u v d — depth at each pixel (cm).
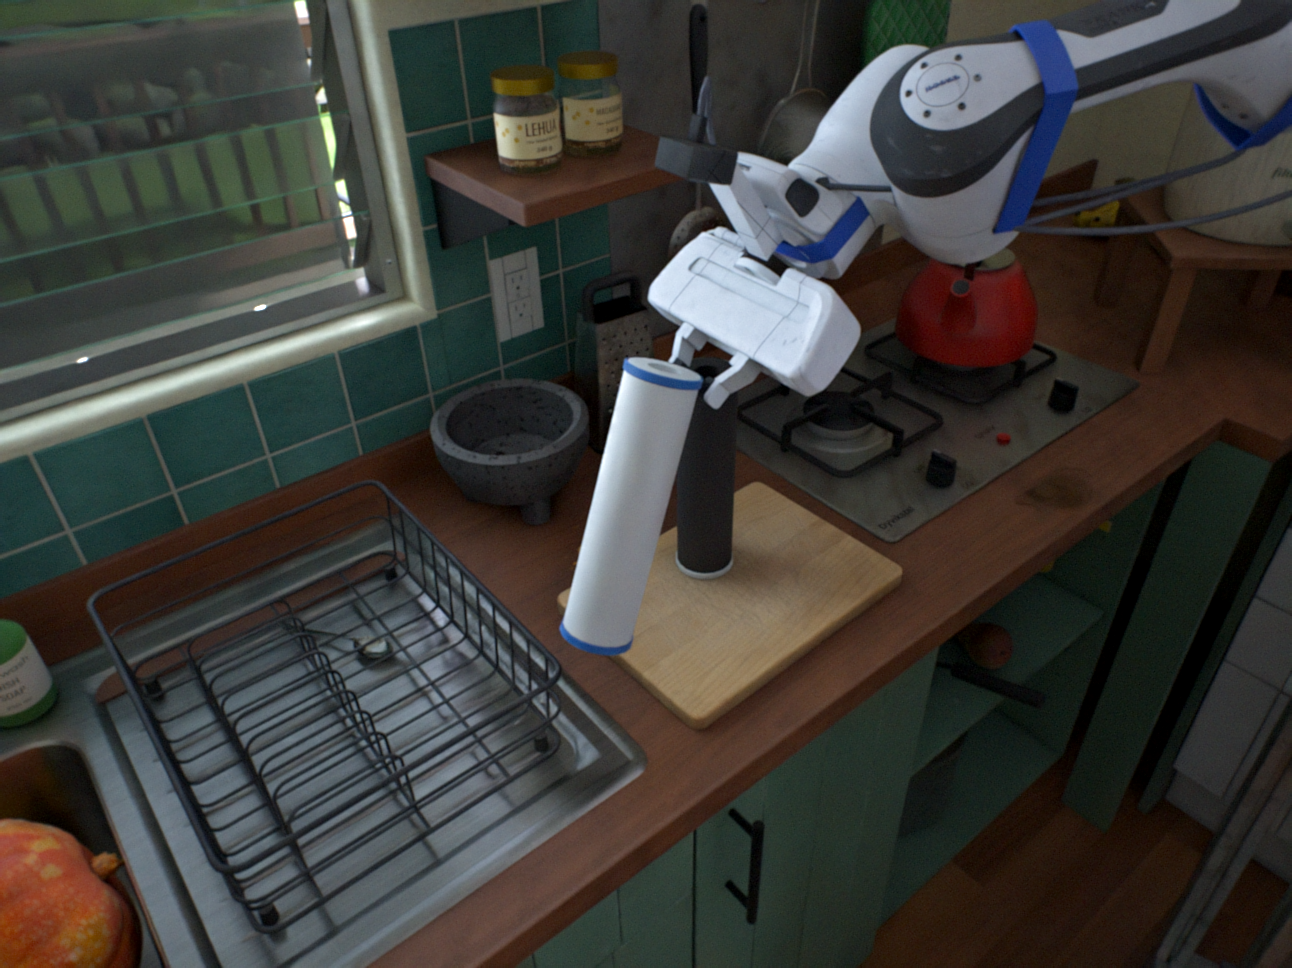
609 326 120.3
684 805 84.6
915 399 137.2
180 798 72.8
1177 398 136.9
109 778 88.3
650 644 97.7
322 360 110.2
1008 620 157.8
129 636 102.7
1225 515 138.6
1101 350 148.5
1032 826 183.2
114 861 84.1
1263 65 61.6
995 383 140.3
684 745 89.8
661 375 73.0
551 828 82.7
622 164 102.7
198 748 91.5
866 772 114.7
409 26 99.5
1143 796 183.5
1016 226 70.3
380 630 103.6
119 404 99.7
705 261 81.3
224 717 84.3
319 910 78.1
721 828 96.0
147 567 107.1
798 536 111.0
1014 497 119.3
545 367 131.9
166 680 98.6
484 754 90.0
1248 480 134.0
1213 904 138.0
